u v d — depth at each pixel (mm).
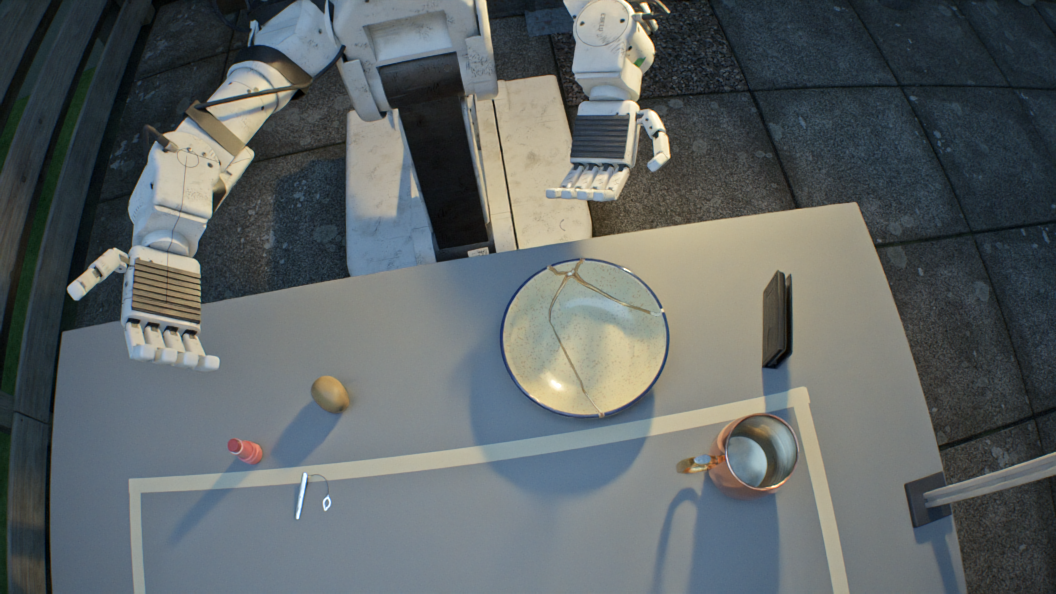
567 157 1329
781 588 644
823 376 742
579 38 735
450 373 775
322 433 753
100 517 714
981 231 1630
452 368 778
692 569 663
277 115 1939
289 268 1698
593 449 728
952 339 1493
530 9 1999
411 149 992
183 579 680
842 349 754
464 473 725
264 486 728
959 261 1584
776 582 648
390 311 813
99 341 823
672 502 696
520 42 1990
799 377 744
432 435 745
